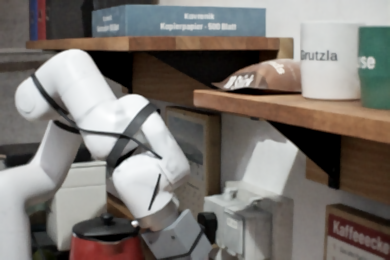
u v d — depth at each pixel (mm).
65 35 1517
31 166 1276
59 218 1572
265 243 1160
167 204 1061
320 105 735
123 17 1039
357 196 994
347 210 980
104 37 1116
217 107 900
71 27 1521
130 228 1110
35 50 2024
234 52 1167
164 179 1050
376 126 606
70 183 1572
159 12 1047
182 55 1127
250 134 1284
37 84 1110
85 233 1086
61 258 1585
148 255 1656
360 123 627
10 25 2020
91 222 1136
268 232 1159
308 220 1118
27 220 1232
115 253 1073
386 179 887
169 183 1055
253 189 1241
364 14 952
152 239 1095
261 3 1216
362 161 933
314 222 1102
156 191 1048
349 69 784
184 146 1492
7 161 1511
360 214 955
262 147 1245
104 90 1088
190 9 1067
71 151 1276
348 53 781
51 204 1615
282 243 1158
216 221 1243
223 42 1069
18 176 1221
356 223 948
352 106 724
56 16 1503
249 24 1110
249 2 1256
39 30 1621
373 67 684
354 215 953
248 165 1298
